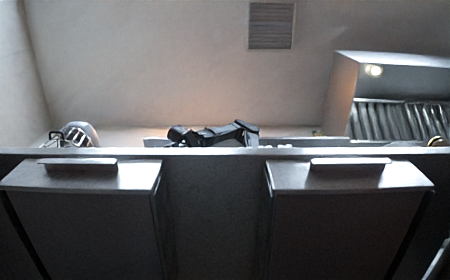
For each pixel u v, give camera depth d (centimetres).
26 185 59.9
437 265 92.9
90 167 65.6
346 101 187.0
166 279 77.1
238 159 71.7
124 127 248.3
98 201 62.6
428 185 60.1
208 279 95.2
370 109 207.5
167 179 74.6
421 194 62.3
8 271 97.2
